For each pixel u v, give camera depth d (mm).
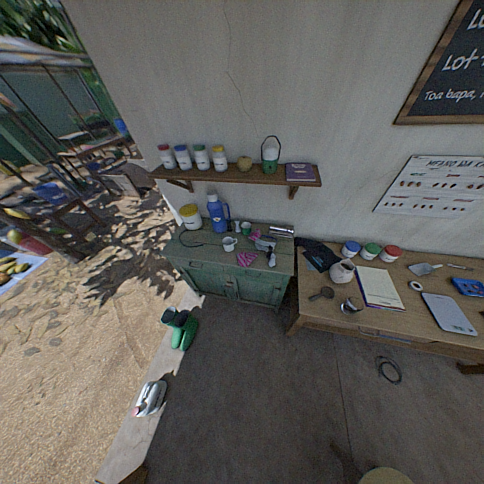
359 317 906
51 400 1292
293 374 1322
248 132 848
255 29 589
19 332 1673
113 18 642
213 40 631
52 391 1330
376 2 501
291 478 983
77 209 3326
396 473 730
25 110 4831
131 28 652
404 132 719
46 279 2120
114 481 1009
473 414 1122
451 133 690
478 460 992
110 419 1201
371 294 985
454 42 521
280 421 1147
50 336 1630
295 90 690
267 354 1426
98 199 3576
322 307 955
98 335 1613
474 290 974
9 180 4648
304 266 1163
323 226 1224
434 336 824
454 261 1126
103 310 1785
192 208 1230
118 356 1478
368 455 1027
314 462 1019
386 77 611
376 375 1291
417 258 1160
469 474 961
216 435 1117
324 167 901
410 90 622
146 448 1094
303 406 1192
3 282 2094
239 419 1164
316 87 670
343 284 1050
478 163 737
